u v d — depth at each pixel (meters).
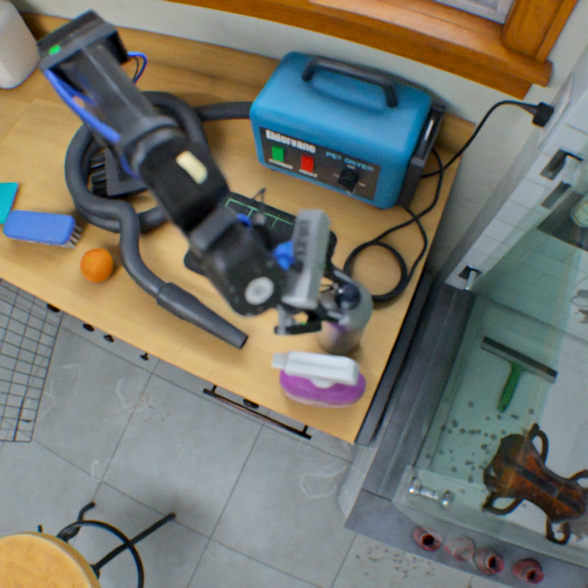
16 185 0.890
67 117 0.958
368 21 0.643
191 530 1.526
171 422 1.643
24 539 0.927
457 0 0.621
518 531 1.117
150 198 0.880
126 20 0.903
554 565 0.982
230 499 1.556
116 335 0.802
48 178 0.910
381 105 0.703
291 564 1.481
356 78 0.672
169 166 0.359
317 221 0.430
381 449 1.096
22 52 0.948
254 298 0.393
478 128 0.730
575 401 1.216
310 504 1.541
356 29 0.700
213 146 0.910
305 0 0.650
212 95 0.951
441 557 1.010
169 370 1.700
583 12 0.501
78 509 1.555
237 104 0.837
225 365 0.779
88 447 1.624
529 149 0.732
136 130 0.371
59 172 0.913
